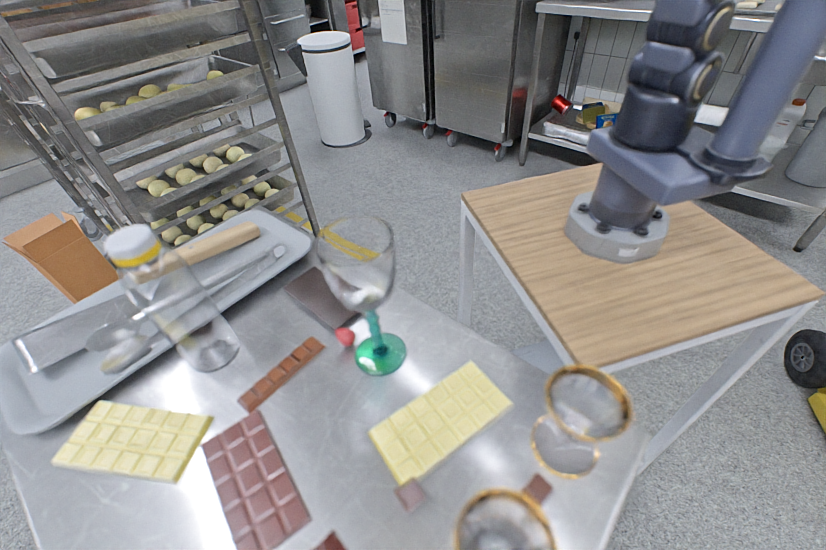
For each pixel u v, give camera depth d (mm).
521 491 379
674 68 472
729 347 1461
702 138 541
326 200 2360
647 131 521
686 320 551
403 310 560
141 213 1112
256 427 435
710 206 2101
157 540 368
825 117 1652
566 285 613
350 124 2777
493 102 2252
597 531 354
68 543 371
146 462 416
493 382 469
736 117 455
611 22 2330
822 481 1122
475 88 2276
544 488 367
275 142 1380
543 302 590
